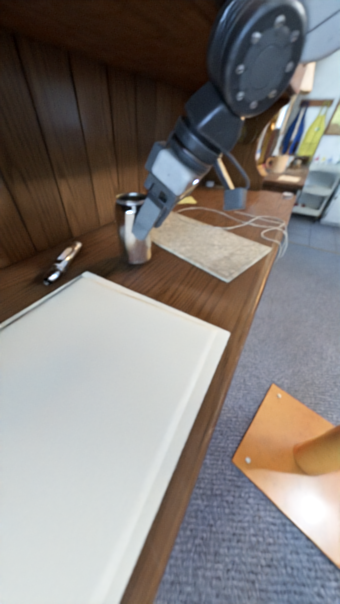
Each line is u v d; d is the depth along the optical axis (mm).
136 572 125
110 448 162
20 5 208
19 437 165
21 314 271
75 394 193
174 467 155
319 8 153
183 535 686
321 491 772
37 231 402
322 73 2490
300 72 585
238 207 247
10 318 265
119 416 180
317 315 1537
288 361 1220
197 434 182
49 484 145
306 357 1246
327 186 3006
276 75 178
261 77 177
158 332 255
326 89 2542
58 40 292
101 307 286
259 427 931
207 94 212
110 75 409
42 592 111
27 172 349
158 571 126
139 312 281
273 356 1244
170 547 135
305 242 2554
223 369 232
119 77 427
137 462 156
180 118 227
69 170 411
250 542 679
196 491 770
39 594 111
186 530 695
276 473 808
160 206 278
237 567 640
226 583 616
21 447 160
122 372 212
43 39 291
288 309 1578
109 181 509
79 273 370
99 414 181
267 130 1115
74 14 220
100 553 122
